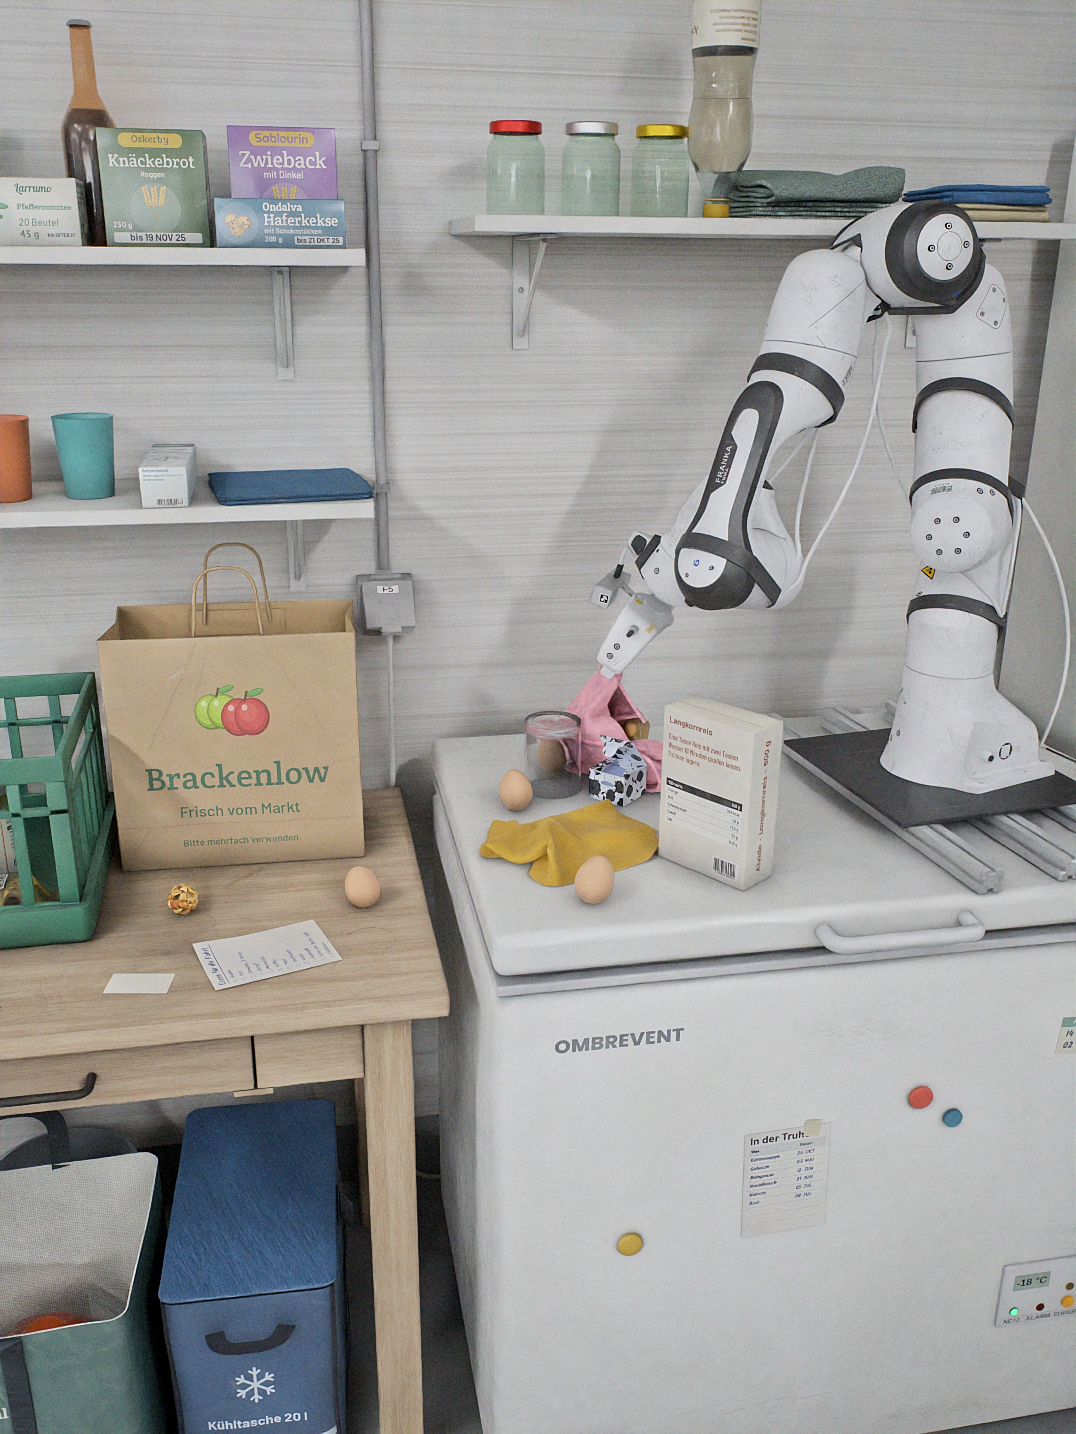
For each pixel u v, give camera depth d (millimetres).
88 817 1616
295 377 1750
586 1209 1456
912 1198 1545
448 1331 1906
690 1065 1415
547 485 1867
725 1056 1420
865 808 1619
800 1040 1433
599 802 1614
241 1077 1431
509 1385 1524
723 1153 1466
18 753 1732
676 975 1375
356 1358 1858
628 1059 1397
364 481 1667
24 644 1802
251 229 1473
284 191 1551
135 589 1805
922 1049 1470
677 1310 1534
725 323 1837
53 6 1552
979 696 1589
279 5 1597
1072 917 1443
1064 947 1469
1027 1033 1492
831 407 1440
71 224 1476
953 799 1571
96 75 1585
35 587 1778
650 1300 1521
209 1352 1599
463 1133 1716
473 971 1502
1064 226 1633
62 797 1441
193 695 1602
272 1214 1709
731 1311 1551
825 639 2037
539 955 1326
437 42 1644
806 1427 1645
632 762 1673
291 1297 1590
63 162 1610
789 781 1717
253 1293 1577
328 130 1541
